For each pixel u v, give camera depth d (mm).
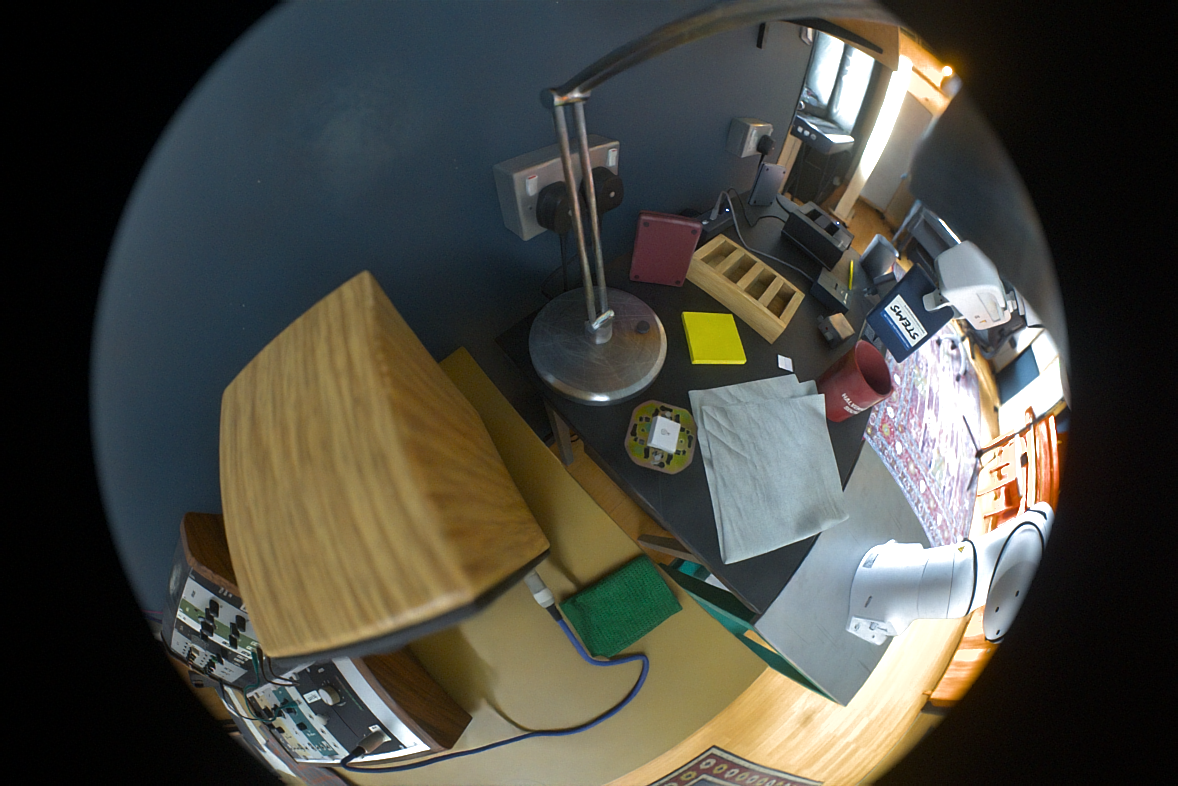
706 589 487
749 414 329
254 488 82
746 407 333
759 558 262
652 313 376
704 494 297
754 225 500
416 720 129
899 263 1760
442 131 183
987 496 681
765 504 283
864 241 1818
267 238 131
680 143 387
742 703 605
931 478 894
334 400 101
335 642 60
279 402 101
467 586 76
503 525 157
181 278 69
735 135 423
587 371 338
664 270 390
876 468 358
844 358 282
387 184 188
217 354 136
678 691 207
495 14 103
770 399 338
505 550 131
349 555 76
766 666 206
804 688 574
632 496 935
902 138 1074
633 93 258
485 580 88
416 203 224
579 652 213
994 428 919
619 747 171
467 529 103
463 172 232
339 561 75
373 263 235
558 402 344
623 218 459
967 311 113
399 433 97
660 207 502
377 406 100
